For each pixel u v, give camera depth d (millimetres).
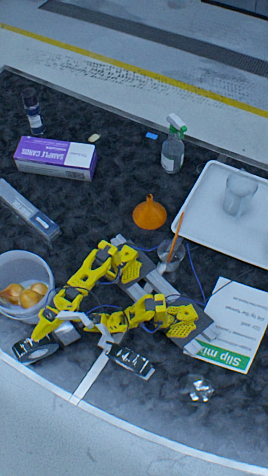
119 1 4113
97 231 1378
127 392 952
